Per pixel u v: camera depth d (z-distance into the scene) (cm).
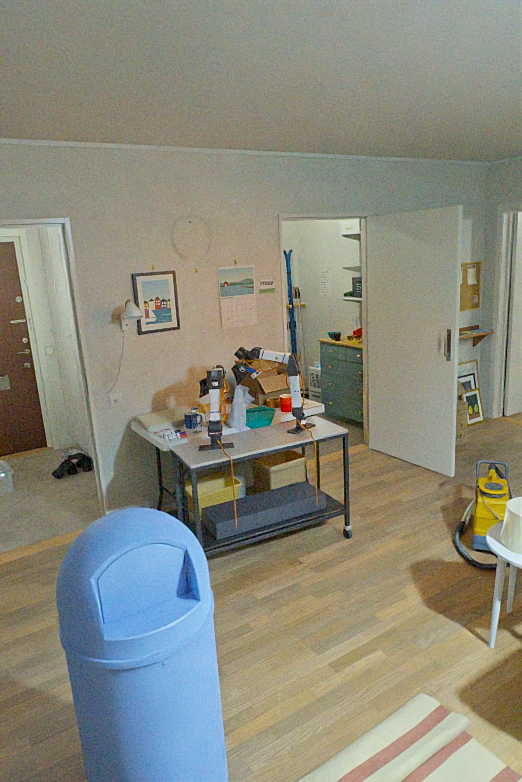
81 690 156.3
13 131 290.3
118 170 339.9
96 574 149.2
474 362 556.7
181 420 356.2
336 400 578.6
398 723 206.6
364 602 285.3
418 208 480.2
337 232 595.1
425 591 291.3
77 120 275.8
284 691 230.9
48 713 226.9
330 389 584.0
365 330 484.2
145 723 153.9
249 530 321.2
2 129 284.7
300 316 672.0
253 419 356.9
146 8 157.0
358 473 447.6
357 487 421.8
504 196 509.4
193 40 182.4
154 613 156.2
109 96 238.9
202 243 378.3
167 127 302.2
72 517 400.6
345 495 340.8
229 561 330.9
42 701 233.3
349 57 207.9
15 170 310.1
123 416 370.5
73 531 379.4
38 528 387.0
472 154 464.4
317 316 651.6
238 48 192.0
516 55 217.2
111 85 224.1
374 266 453.6
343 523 368.1
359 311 588.0
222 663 248.8
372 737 201.1
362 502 396.6
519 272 532.7
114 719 153.5
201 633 159.9
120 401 366.5
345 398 565.2
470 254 527.2
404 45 198.8
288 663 246.4
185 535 164.7
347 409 565.7
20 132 293.4
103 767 160.1
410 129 346.7
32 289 511.5
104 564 149.9
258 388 386.5
